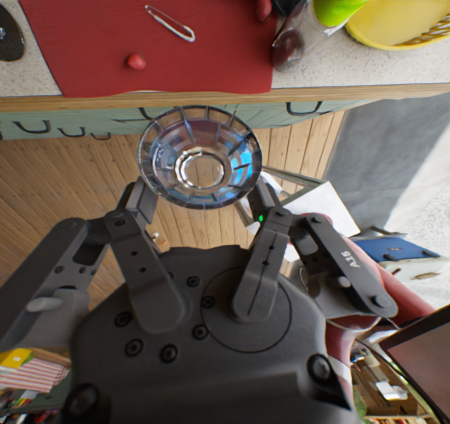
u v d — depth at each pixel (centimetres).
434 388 25.6
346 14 17.6
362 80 31.9
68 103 30.4
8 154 106.8
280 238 6.7
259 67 29.4
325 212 57.6
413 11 26.5
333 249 7.1
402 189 151.7
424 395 26.1
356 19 26.5
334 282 6.3
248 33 26.7
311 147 120.3
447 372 23.9
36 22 24.2
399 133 119.1
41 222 141.8
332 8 17.1
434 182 149.7
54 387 344.1
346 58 29.7
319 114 64.7
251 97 32.2
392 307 5.6
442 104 109.3
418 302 28.9
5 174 114.5
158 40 26.4
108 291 219.4
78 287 6.7
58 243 6.3
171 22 25.3
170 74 29.0
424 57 30.5
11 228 143.2
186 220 153.7
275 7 24.4
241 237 174.6
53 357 252.2
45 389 265.0
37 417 322.0
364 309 5.7
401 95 35.3
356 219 171.7
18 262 170.5
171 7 24.4
